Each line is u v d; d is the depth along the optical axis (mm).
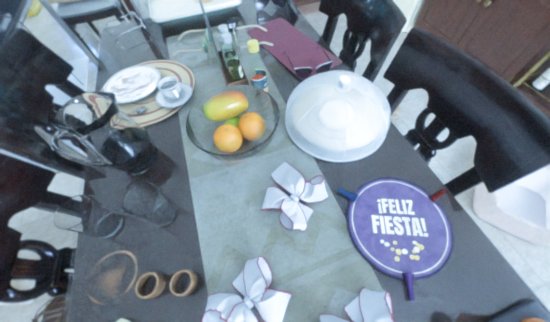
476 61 546
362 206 524
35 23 2573
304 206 538
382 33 740
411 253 468
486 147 540
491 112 527
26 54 705
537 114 451
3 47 656
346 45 963
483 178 543
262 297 411
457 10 1683
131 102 746
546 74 1371
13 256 488
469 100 569
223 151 594
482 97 542
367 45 2117
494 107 521
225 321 394
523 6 1337
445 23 1796
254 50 591
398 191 538
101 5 1751
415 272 451
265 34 931
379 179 558
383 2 732
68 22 1760
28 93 680
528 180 1278
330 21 986
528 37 1360
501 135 509
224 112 583
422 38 616
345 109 540
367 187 548
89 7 1731
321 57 836
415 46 638
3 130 549
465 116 584
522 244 1165
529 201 1270
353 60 940
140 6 2695
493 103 522
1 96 605
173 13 951
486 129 540
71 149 1210
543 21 1279
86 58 1787
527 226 1063
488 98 530
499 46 1509
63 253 587
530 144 456
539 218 1219
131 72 806
